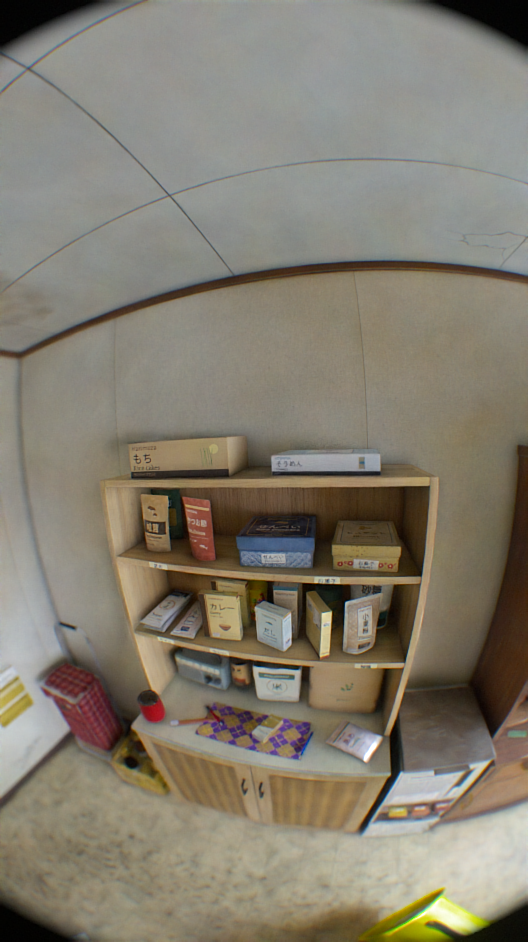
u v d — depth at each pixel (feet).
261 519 2.954
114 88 0.439
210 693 3.232
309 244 2.268
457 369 2.506
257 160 1.209
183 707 2.957
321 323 2.778
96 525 3.897
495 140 0.599
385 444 2.812
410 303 2.515
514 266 1.947
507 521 2.567
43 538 4.329
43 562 4.449
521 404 2.360
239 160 1.201
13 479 4.007
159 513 2.871
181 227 1.889
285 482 2.206
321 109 0.755
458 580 2.792
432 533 1.980
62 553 4.232
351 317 2.694
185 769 2.544
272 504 3.156
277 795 2.266
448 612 2.863
